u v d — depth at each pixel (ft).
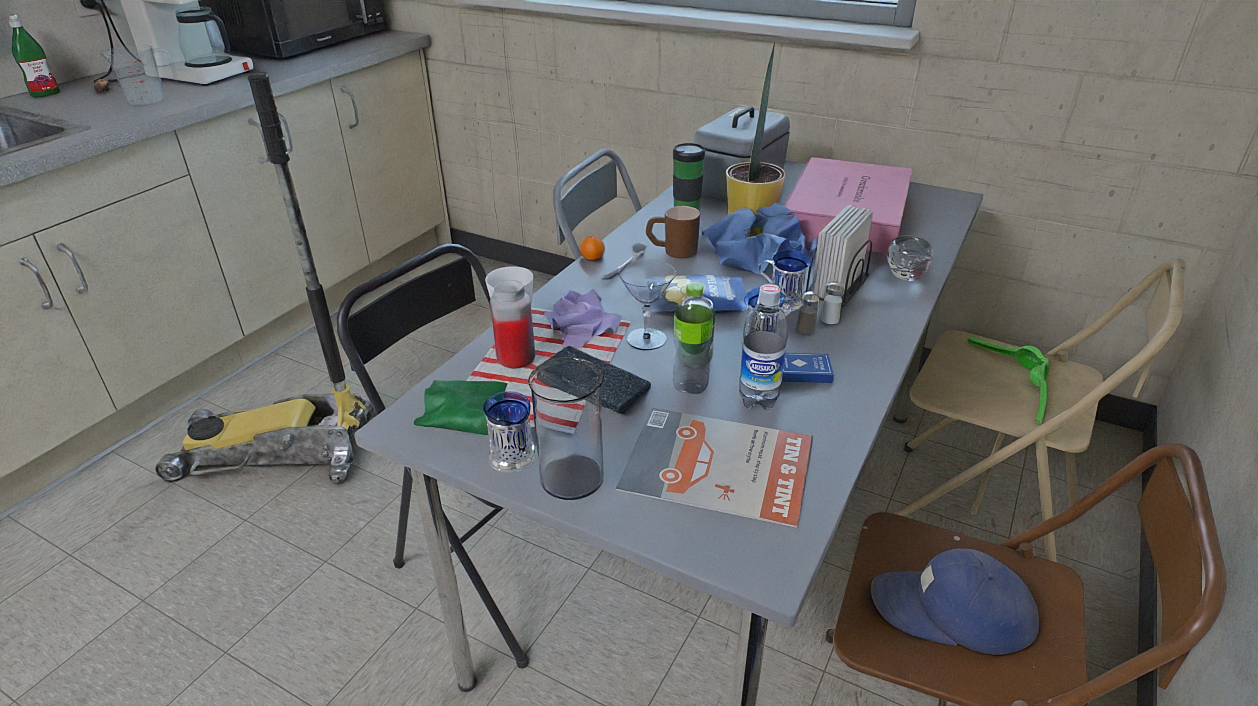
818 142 8.085
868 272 5.713
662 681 5.723
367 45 9.336
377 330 5.557
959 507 7.104
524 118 9.752
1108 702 5.536
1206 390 6.207
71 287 6.971
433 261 11.210
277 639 6.066
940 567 4.240
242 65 8.274
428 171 10.597
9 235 6.440
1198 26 6.145
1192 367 6.844
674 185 6.388
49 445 7.167
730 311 5.295
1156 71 6.416
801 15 7.626
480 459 4.111
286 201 6.320
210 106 7.519
